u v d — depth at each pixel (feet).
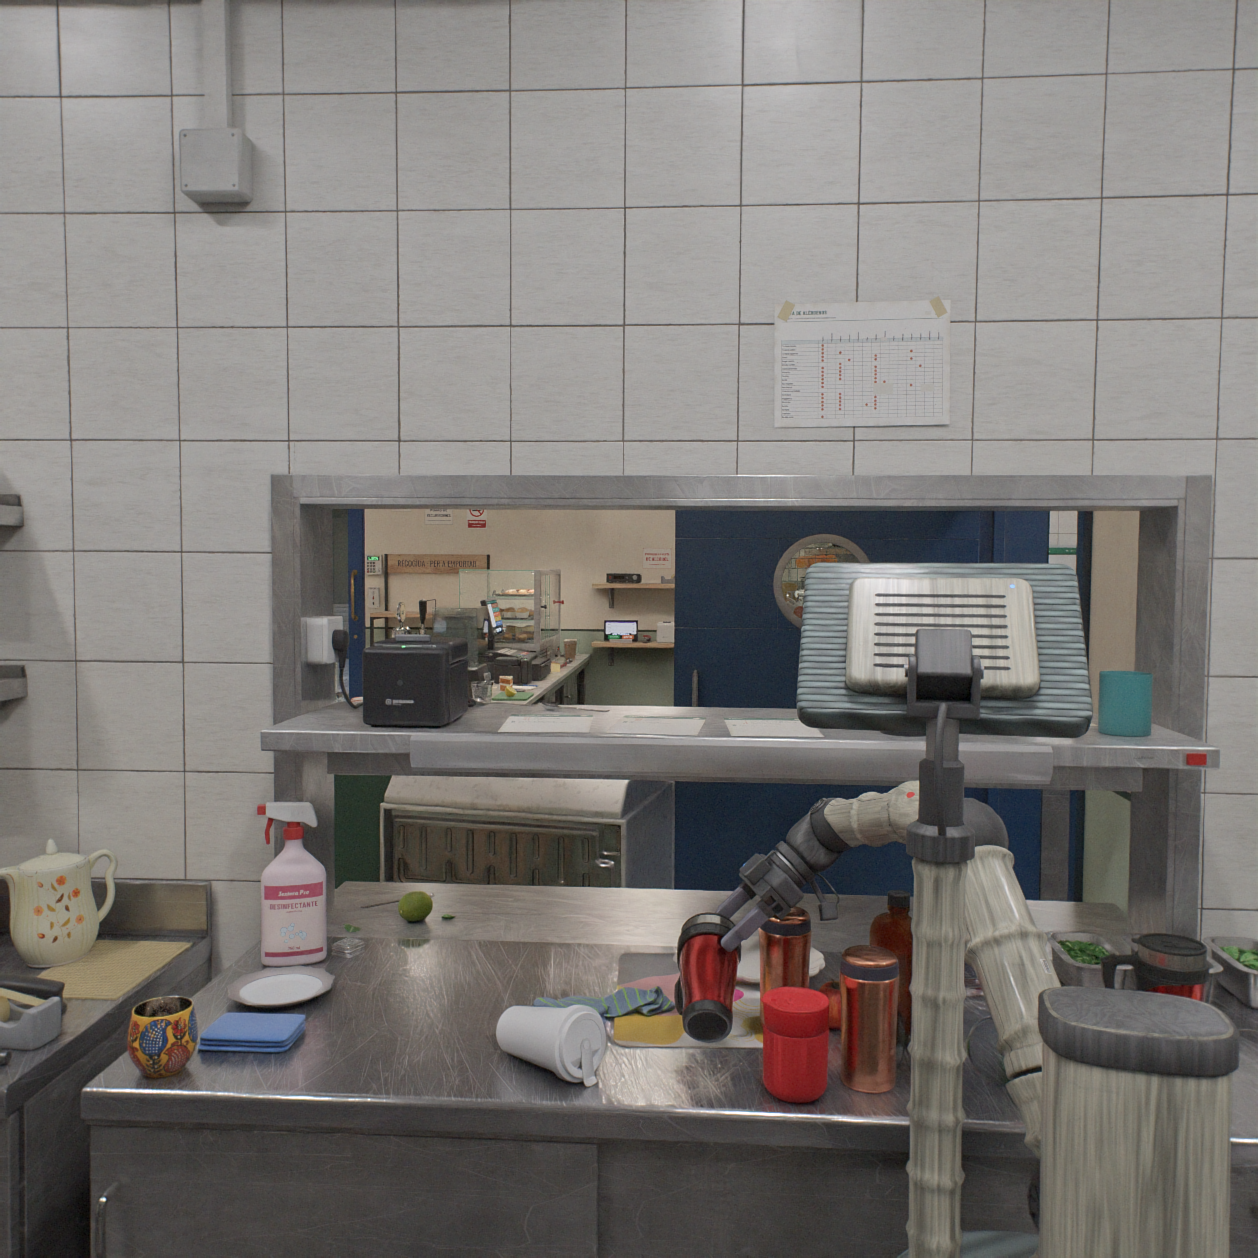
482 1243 4.781
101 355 6.674
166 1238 4.879
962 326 6.315
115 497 6.714
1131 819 6.886
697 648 12.403
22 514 6.744
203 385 6.641
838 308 6.352
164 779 6.786
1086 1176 2.957
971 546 12.036
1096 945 6.184
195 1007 5.687
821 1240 4.750
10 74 6.624
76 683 6.795
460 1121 4.712
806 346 6.376
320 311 6.569
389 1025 5.469
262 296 6.587
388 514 27.070
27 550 6.773
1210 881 6.380
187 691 6.746
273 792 6.742
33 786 6.845
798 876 5.227
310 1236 4.833
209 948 6.775
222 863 6.787
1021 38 6.214
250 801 6.754
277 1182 4.831
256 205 6.561
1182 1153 2.895
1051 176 6.240
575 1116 4.676
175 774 6.779
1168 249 6.217
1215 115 6.164
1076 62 6.200
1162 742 5.840
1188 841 6.338
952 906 3.185
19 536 6.769
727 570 12.323
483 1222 4.776
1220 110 6.161
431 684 6.086
